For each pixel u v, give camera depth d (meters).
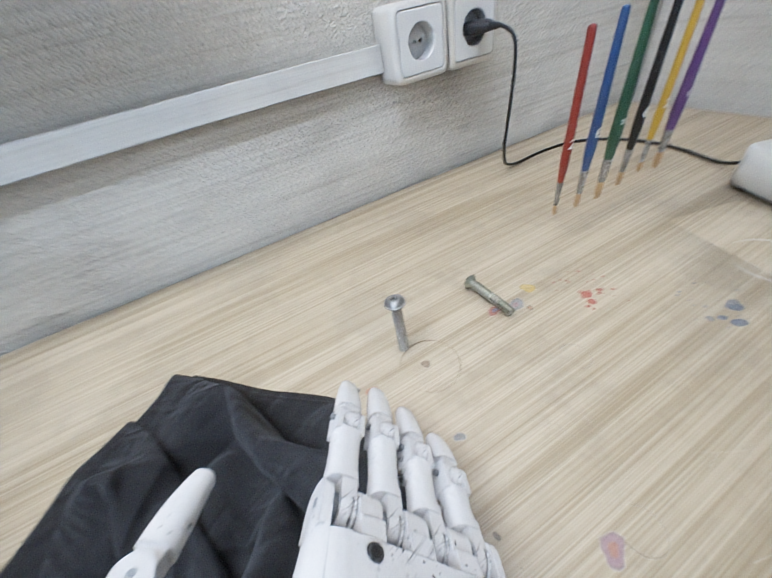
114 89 0.316
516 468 0.204
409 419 0.181
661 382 0.228
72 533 0.191
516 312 0.299
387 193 0.537
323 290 0.373
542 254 0.354
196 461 0.233
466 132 0.547
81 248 0.373
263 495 0.215
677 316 0.266
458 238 0.405
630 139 0.333
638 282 0.301
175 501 0.108
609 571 0.162
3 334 0.380
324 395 0.268
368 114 0.451
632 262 0.321
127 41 0.303
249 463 0.231
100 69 0.304
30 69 0.283
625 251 0.335
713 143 0.477
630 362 0.243
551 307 0.296
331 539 0.095
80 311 0.408
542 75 0.560
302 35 0.366
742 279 0.282
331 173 0.471
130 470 0.200
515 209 0.433
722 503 0.173
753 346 0.236
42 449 0.275
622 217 0.379
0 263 0.344
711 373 0.226
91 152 0.321
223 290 0.407
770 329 0.243
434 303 0.326
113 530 0.183
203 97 0.341
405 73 0.400
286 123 0.407
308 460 0.175
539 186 0.468
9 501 0.244
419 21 0.376
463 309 0.313
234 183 0.415
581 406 0.225
